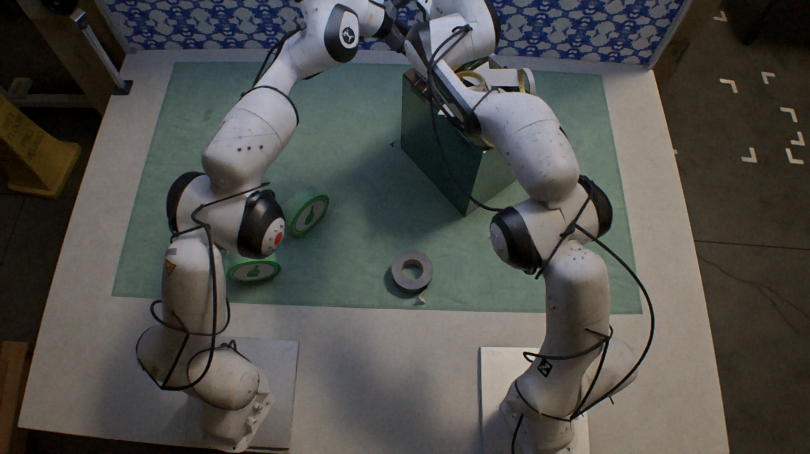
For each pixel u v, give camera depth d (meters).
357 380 1.337
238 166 0.813
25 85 2.596
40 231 2.312
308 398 1.316
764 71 2.818
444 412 1.308
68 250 1.469
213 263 0.828
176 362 0.901
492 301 1.430
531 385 0.955
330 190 1.564
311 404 1.309
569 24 1.654
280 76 1.004
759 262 2.311
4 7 2.960
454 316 1.412
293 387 1.309
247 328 1.387
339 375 1.342
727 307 2.218
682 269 1.479
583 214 0.861
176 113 1.676
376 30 1.060
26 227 2.319
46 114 2.596
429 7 1.060
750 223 2.396
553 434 1.189
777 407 2.032
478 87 1.239
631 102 1.730
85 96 2.472
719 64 2.822
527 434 1.230
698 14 1.953
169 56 1.782
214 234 0.850
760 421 2.009
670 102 2.689
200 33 1.727
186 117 1.670
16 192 2.397
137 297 1.414
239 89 1.719
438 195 1.563
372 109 1.691
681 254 1.499
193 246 0.830
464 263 1.475
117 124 1.658
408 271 1.462
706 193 2.459
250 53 1.788
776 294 2.245
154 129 1.649
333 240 1.497
